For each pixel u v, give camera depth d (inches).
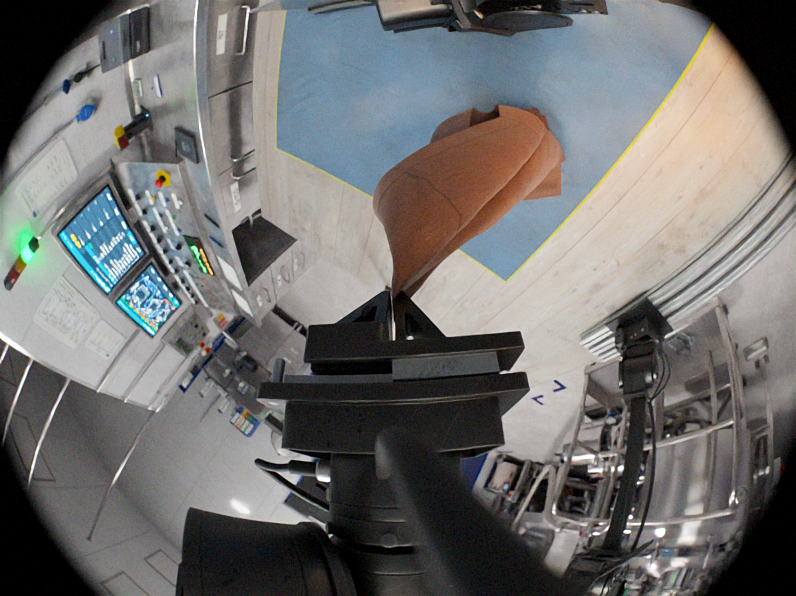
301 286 123.14
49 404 61.02
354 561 2.56
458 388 3.63
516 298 27.58
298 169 29.19
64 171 15.09
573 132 13.63
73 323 29.07
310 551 2.25
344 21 13.52
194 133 22.17
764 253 6.45
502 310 29.93
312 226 36.18
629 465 12.14
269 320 154.74
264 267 59.74
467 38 12.01
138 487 90.71
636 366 15.34
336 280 102.83
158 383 71.51
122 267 37.37
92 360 37.64
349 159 24.94
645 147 11.02
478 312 32.25
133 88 18.02
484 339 4.03
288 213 36.69
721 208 8.96
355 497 3.14
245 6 12.56
